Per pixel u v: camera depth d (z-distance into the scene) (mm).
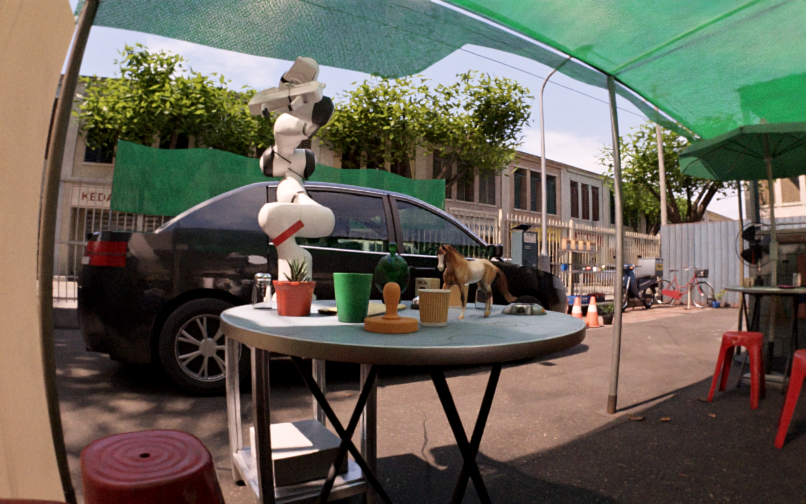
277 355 2535
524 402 2485
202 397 2256
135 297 2102
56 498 768
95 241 2110
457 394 2678
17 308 697
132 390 2175
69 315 3782
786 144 2543
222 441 1682
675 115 2671
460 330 686
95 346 2065
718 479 1268
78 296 2067
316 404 1533
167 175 4466
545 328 713
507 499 1330
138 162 4276
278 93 986
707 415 1981
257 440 1010
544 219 7467
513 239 7149
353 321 738
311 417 2126
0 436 551
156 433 769
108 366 2595
